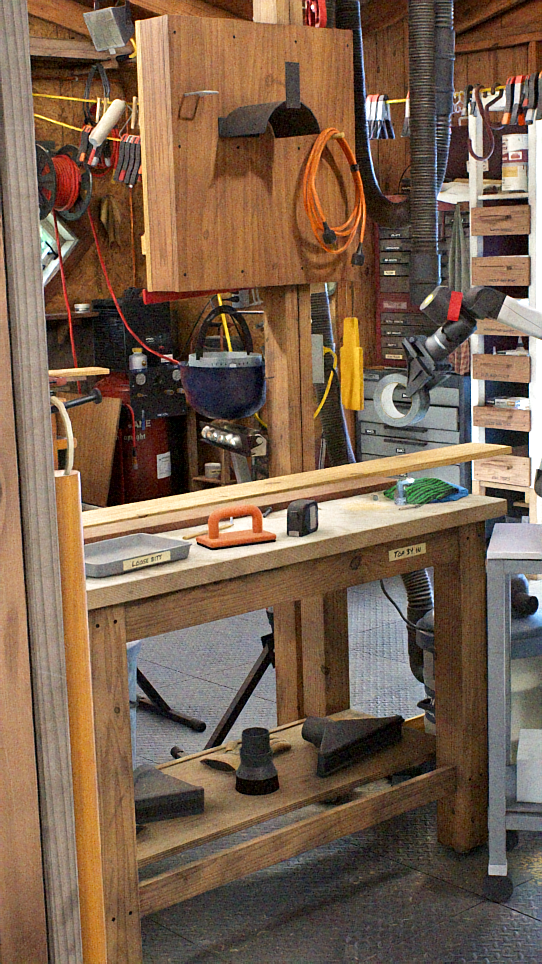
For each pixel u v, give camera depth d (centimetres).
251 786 331.3
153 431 733.8
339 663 385.0
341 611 383.5
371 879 345.0
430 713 380.3
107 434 705.5
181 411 737.9
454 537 339.0
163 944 316.7
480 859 353.9
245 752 332.5
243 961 308.2
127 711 281.9
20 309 68.4
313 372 388.7
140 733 451.7
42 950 73.2
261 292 735.0
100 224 751.3
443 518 330.5
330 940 316.0
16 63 66.9
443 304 313.1
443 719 351.8
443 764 353.8
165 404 730.8
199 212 355.7
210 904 334.9
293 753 357.2
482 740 352.8
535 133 596.5
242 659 526.5
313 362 388.3
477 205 625.0
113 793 281.8
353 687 490.1
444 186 672.8
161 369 726.9
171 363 735.9
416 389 320.2
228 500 346.1
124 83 747.8
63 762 72.8
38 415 69.7
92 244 749.5
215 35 353.2
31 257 68.5
